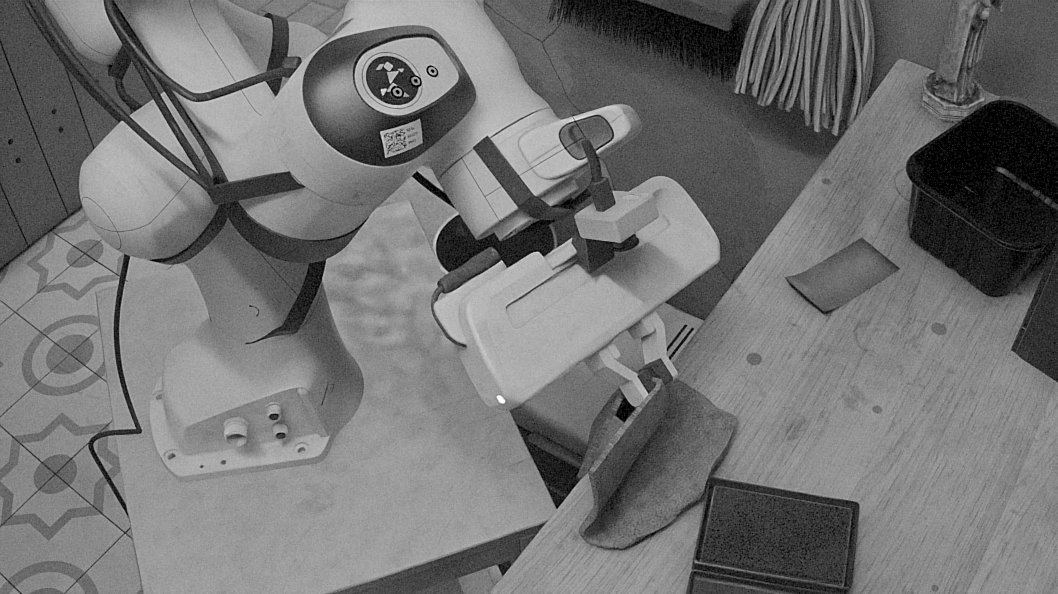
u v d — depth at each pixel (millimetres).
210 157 698
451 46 658
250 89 701
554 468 1487
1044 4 1054
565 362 662
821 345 850
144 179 748
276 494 998
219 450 1019
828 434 791
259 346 945
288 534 967
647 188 712
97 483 1752
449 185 683
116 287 1193
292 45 831
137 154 751
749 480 766
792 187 1454
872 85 1267
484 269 672
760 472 771
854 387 820
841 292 888
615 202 636
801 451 781
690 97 1461
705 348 853
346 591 934
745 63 1273
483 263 671
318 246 691
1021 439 777
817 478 764
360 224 703
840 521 722
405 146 608
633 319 692
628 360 1474
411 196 2223
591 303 681
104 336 1142
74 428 1834
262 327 928
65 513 1709
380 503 989
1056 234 824
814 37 1181
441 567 966
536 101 679
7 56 1900
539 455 1487
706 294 1704
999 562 706
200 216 786
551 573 721
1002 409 798
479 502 987
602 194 629
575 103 1604
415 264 1201
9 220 2077
